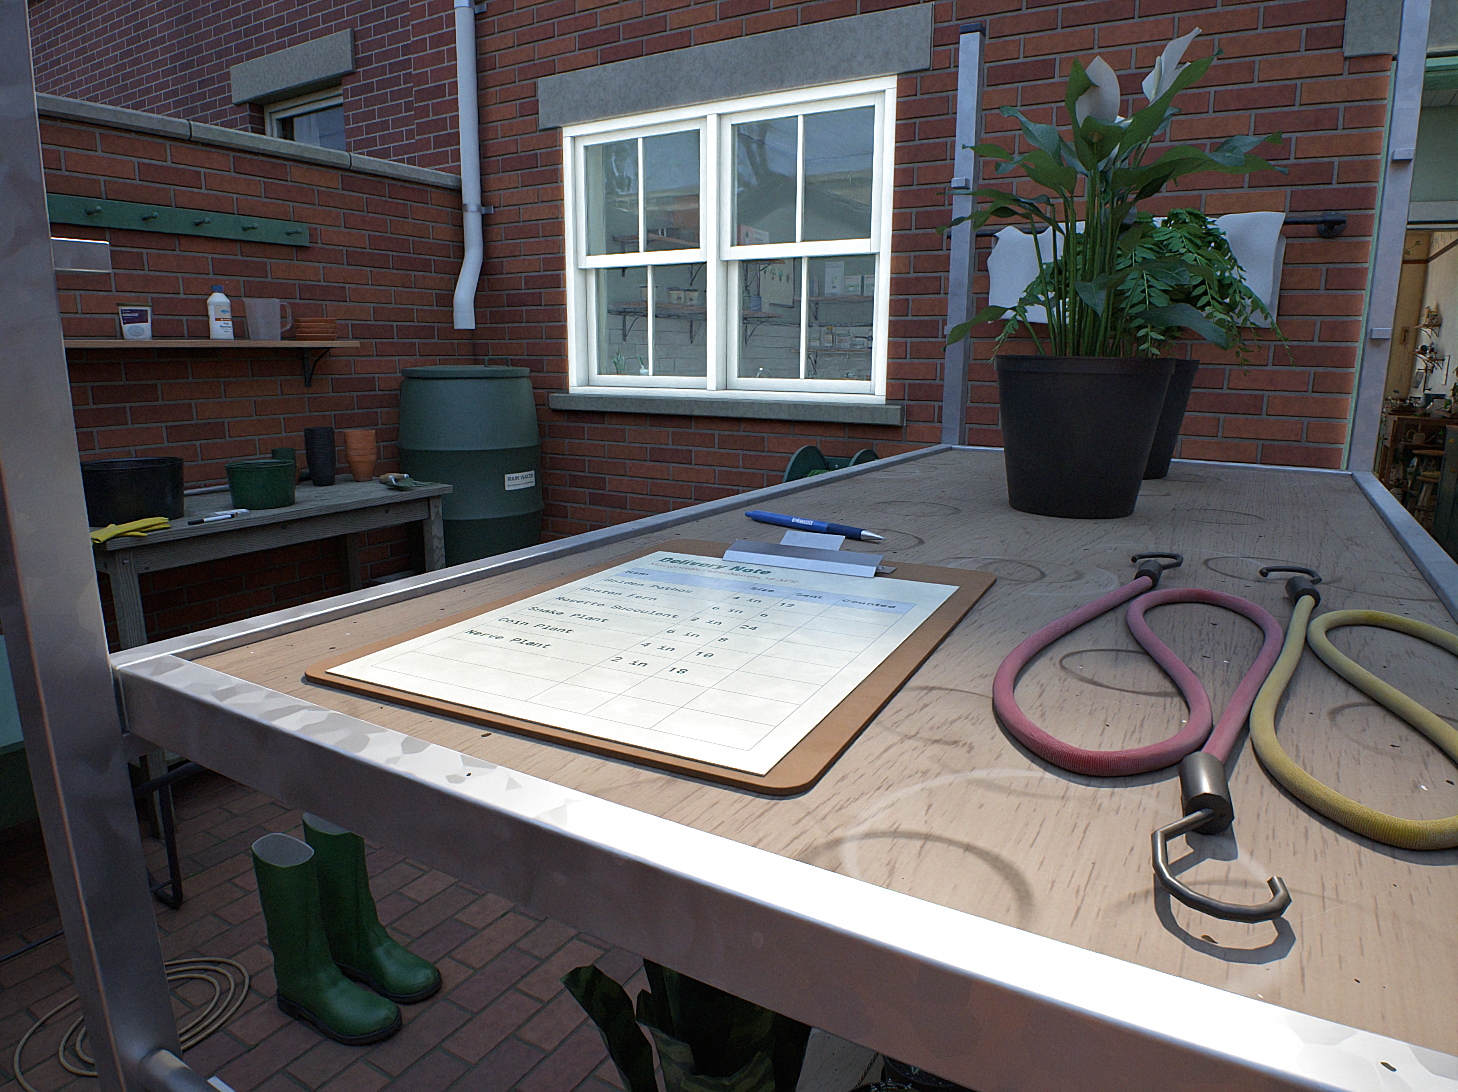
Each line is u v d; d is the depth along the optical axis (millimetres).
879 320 2996
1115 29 2467
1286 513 789
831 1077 919
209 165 2869
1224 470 1098
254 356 3094
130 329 2594
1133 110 2487
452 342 3853
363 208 3390
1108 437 721
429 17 3735
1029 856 240
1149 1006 174
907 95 2800
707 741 303
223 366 3003
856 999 201
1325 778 284
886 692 351
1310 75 2257
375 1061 1666
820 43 2901
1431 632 419
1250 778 284
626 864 230
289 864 1784
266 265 3087
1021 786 280
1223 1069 161
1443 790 274
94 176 2581
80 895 353
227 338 2855
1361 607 485
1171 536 679
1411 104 969
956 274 1271
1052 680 373
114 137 2610
